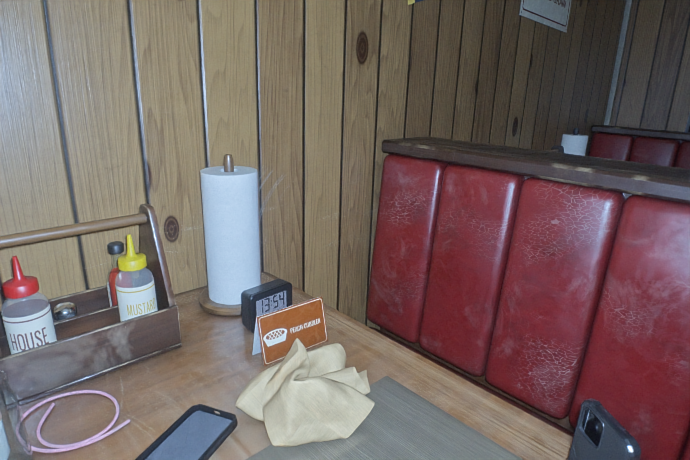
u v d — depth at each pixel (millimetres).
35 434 590
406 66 1376
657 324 874
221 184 859
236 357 785
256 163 1088
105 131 838
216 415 635
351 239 1395
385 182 1366
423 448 589
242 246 909
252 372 745
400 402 678
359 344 839
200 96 950
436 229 1251
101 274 897
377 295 1441
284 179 1159
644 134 2415
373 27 1243
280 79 1077
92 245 871
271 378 636
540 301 1048
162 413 642
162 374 730
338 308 1432
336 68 1188
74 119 797
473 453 583
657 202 861
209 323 895
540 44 1944
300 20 1074
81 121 805
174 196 965
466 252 1183
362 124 1306
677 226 833
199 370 745
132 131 872
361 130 1309
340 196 1315
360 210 1391
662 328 868
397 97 1382
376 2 1228
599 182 931
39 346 646
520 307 1086
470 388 721
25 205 776
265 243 1167
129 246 741
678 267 839
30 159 764
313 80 1145
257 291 858
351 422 613
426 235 1278
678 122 2509
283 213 1184
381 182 1384
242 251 912
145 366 749
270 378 657
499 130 1872
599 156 2593
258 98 1048
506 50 1759
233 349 809
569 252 988
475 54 1617
